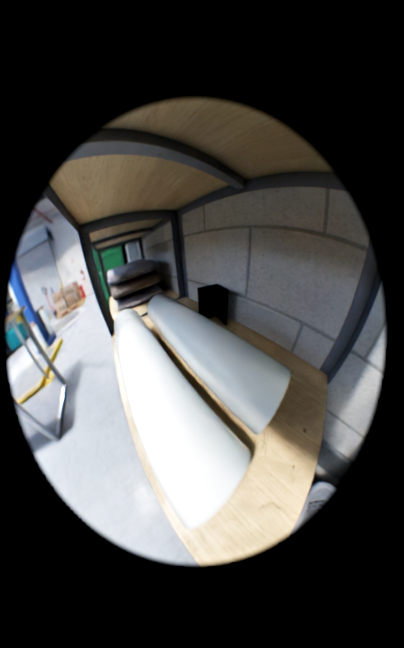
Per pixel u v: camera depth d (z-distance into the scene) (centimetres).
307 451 12.4
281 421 18.5
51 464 28.2
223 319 46.7
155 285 81.4
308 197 13.6
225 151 12.8
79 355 122.9
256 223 27.3
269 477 11.9
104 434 58.0
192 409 13.4
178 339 28.1
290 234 21.3
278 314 32.8
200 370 22.8
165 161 14.8
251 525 7.2
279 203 19.7
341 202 8.1
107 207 25.1
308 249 19.1
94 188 14.1
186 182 24.8
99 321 197.5
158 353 21.9
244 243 33.3
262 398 13.9
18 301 75.6
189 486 7.2
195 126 7.5
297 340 29.6
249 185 22.5
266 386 14.3
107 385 89.8
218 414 22.5
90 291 466.3
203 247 48.1
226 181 21.6
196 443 10.0
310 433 14.5
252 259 33.5
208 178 23.2
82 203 16.2
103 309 44.3
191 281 64.8
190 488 7.1
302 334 27.7
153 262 72.3
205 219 40.8
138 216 39.7
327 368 22.2
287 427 17.2
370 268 7.6
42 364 100.7
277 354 32.2
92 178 11.1
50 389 76.2
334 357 19.9
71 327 200.3
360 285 10.7
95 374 99.0
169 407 13.1
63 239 284.8
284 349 33.2
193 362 24.3
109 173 12.4
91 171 9.4
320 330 22.6
